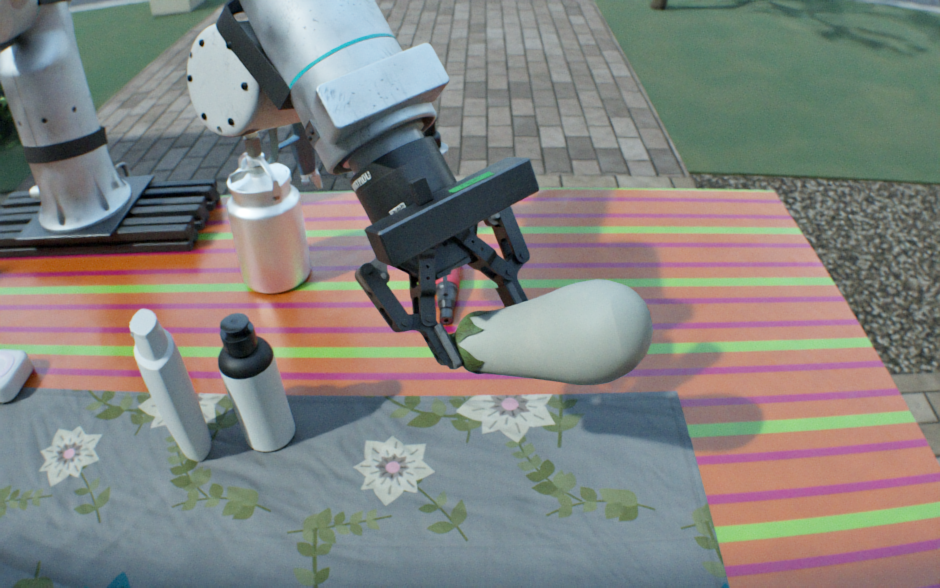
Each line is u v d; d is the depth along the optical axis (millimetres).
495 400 731
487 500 630
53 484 629
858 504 606
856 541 573
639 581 558
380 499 631
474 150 2980
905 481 622
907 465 638
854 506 604
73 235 925
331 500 629
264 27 485
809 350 783
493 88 3568
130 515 606
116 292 889
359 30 478
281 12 472
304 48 474
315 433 695
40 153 864
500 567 573
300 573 566
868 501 607
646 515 612
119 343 805
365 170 495
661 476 647
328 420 710
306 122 500
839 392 727
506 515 616
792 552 570
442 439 689
